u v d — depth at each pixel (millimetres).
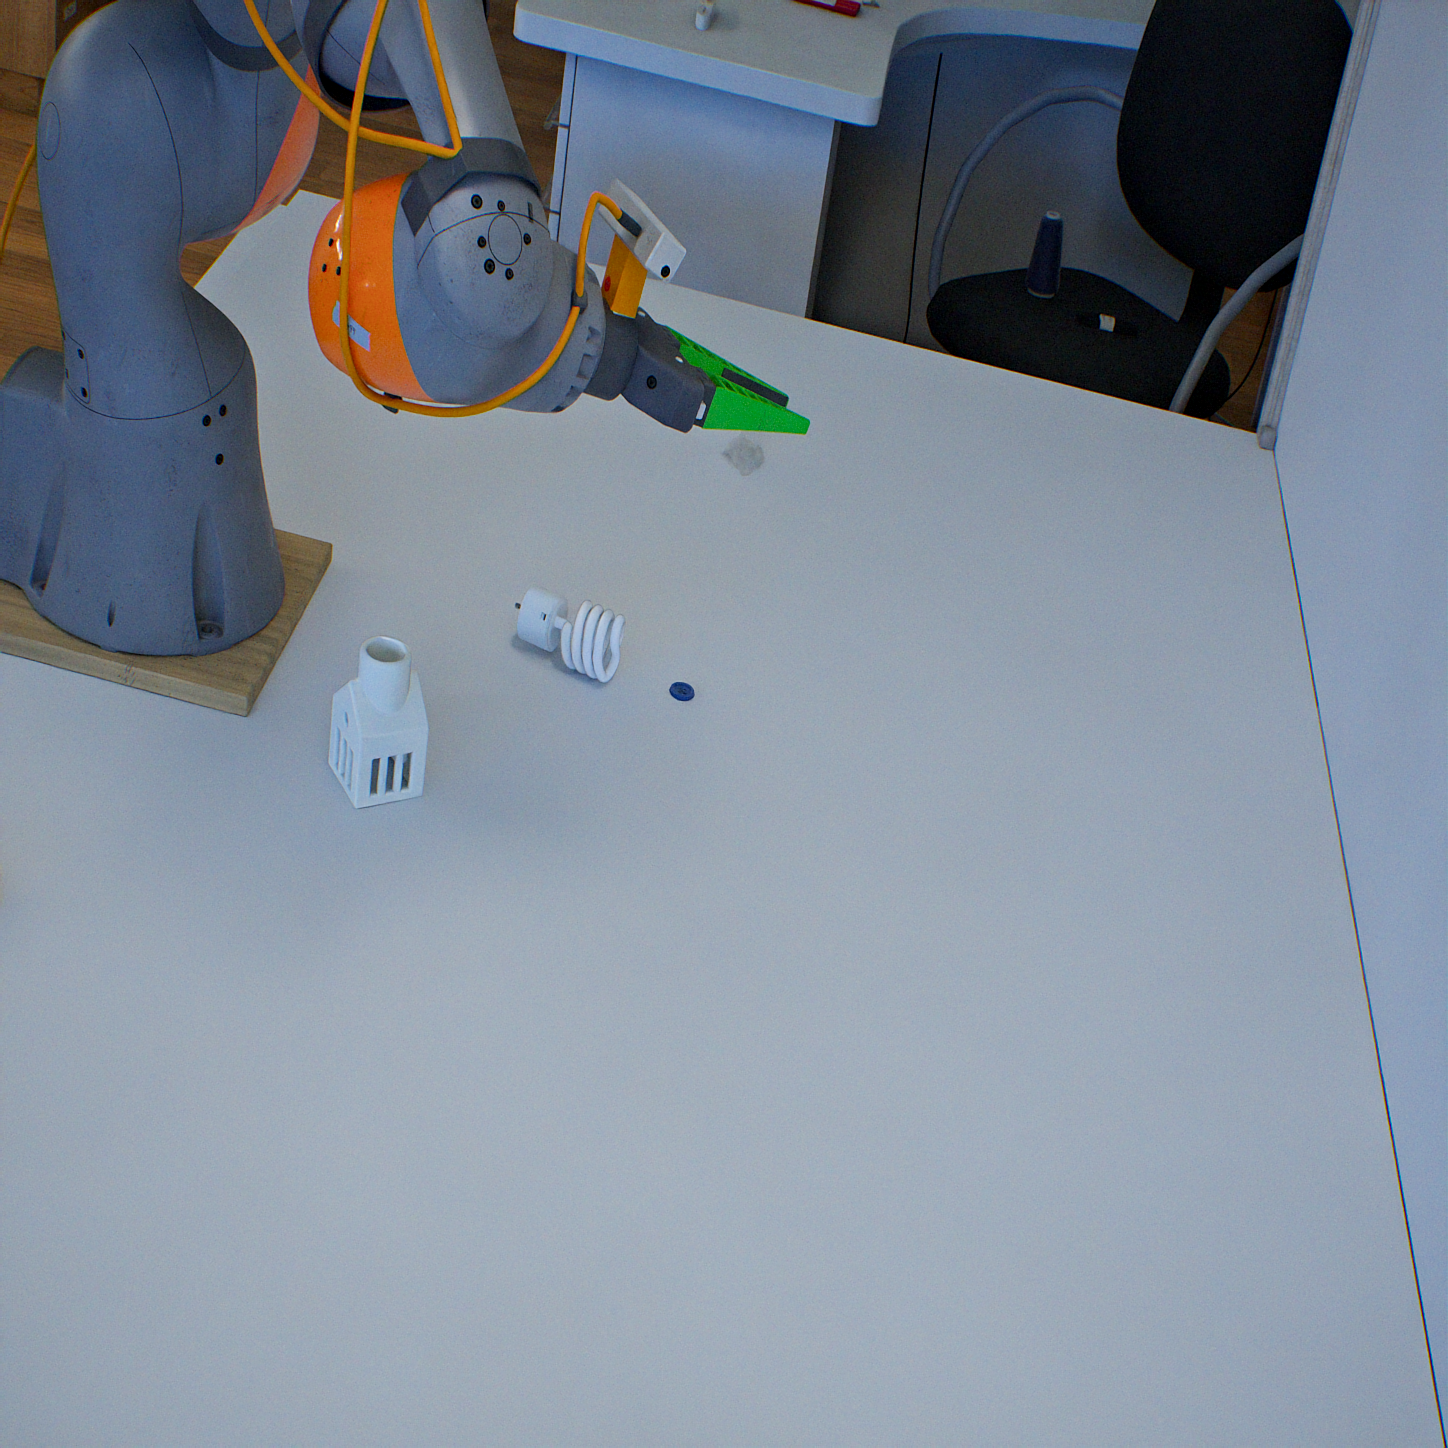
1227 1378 1600
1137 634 2427
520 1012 1769
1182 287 4763
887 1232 1652
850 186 4781
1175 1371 1596
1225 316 3644
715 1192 1653
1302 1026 1937
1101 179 4701
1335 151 2739
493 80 1577
